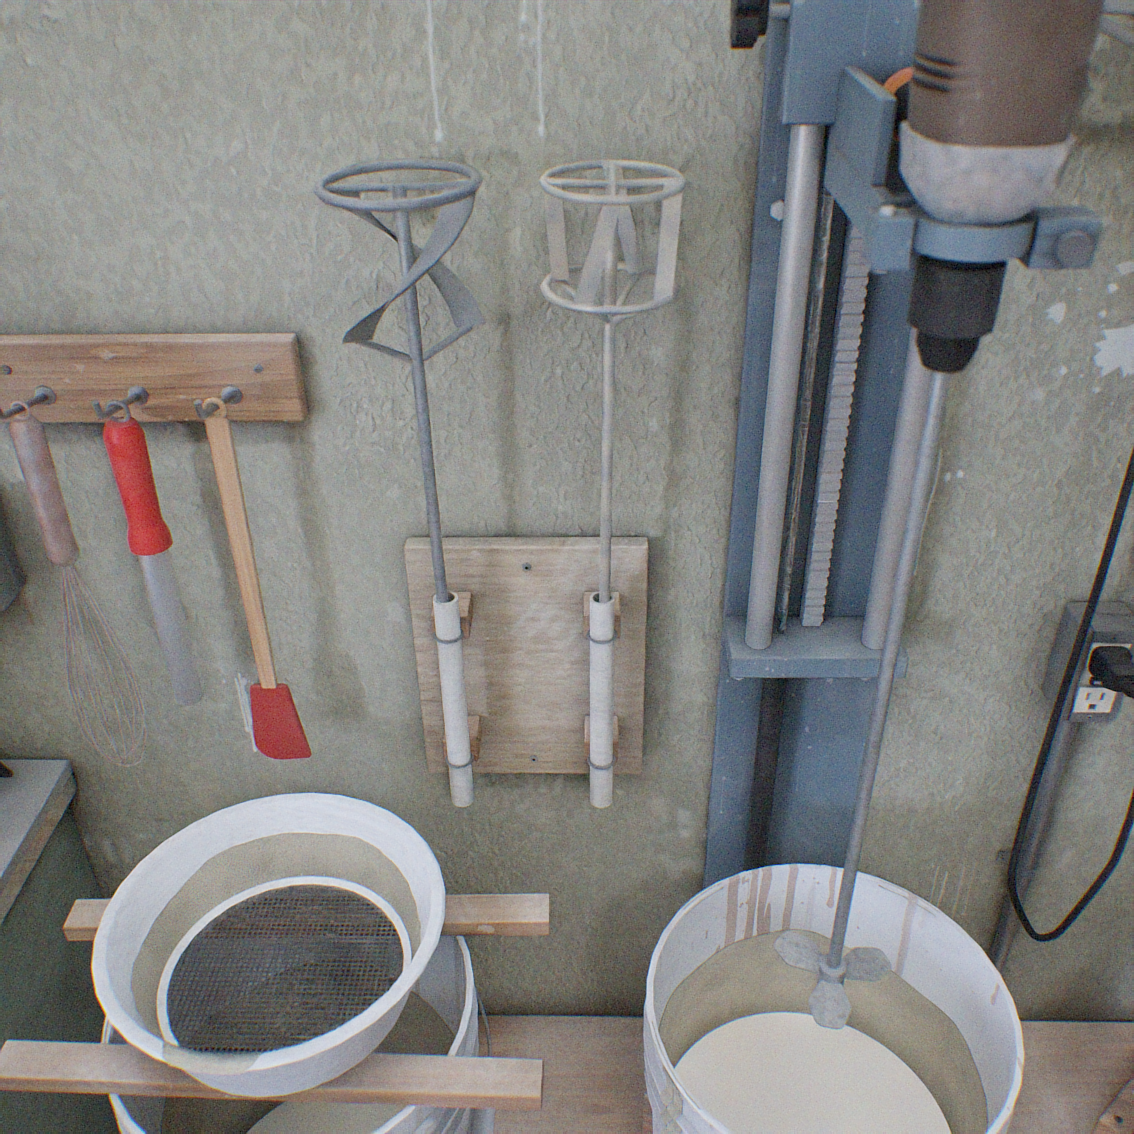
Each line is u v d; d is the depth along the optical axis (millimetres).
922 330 585
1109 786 1109
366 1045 826
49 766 1107
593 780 1017
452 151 798
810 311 843
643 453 924
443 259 840
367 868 963
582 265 801
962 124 509
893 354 860
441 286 798
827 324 848
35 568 999
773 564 906
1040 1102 1216
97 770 1129
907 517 660
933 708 1061
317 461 934
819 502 911
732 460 925
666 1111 888
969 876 1182
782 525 893
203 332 876
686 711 1070
